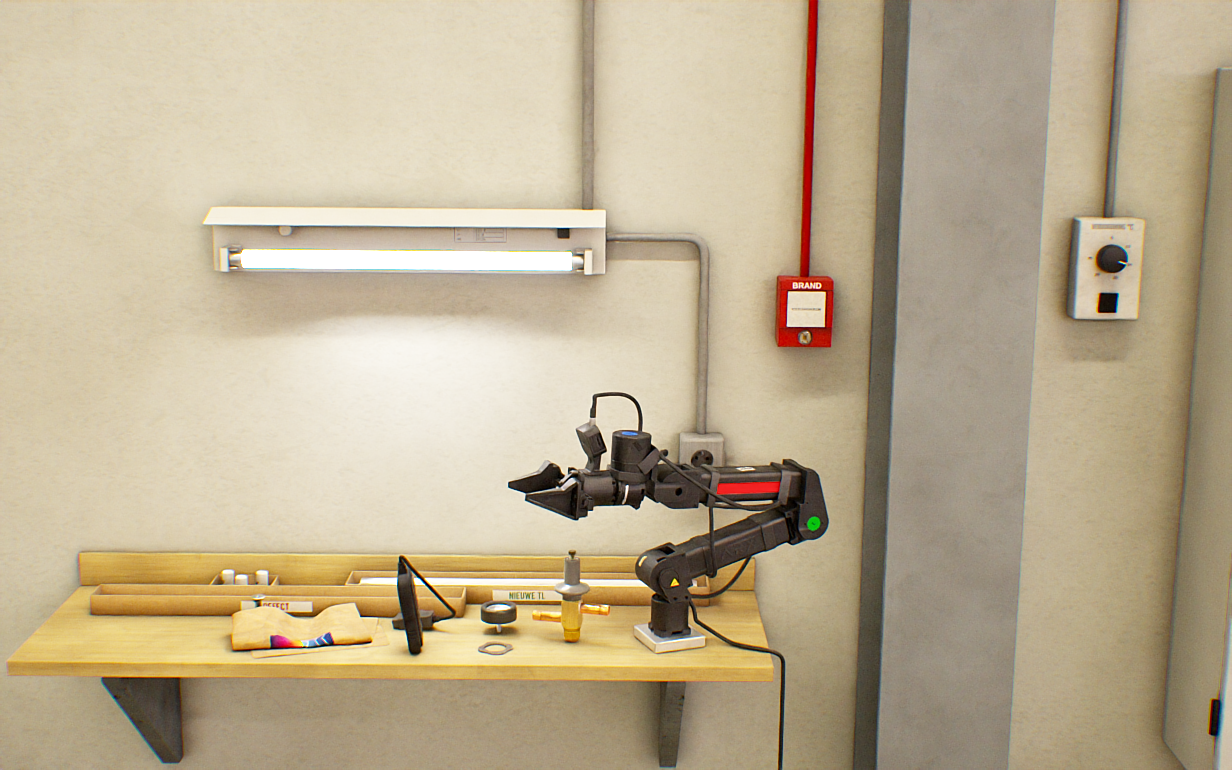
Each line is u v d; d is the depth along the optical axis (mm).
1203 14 2736
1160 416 2879
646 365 2860
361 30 2741
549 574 2911
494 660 2591
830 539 2926
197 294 2834
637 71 2755
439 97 2764
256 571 2924
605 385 2868
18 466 2898
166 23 2739
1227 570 2685
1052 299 2836
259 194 2798
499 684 2984
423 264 2738
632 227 2810
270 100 2765
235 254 2737
